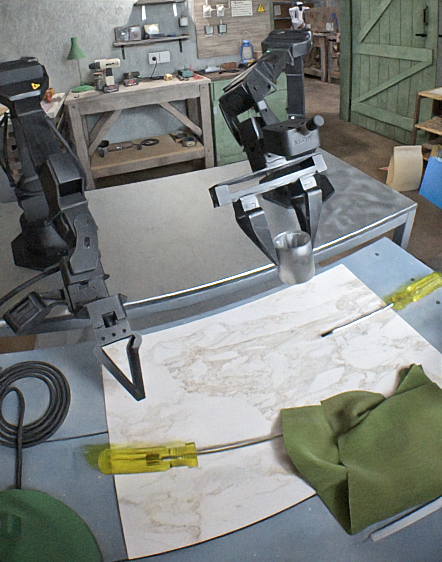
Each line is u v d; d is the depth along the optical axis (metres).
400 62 2.437
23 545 0.108
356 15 2.880
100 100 1.983
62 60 2.280
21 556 0.097
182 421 0.265
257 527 0.146
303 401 0.272
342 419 0.237
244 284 0.554
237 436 0.242
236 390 0.300
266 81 0.457
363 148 2.572
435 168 1.645
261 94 0.397
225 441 0.238
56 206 0.370
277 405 0.273
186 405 0.285
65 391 0.300
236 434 0.245
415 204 0.660
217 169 0.997
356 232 0.610
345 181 0.824
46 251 0.608
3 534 0.107
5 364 0.331
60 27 2.226
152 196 0.865
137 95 2.049
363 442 0.200
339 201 0.735
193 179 0.946
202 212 0.767
